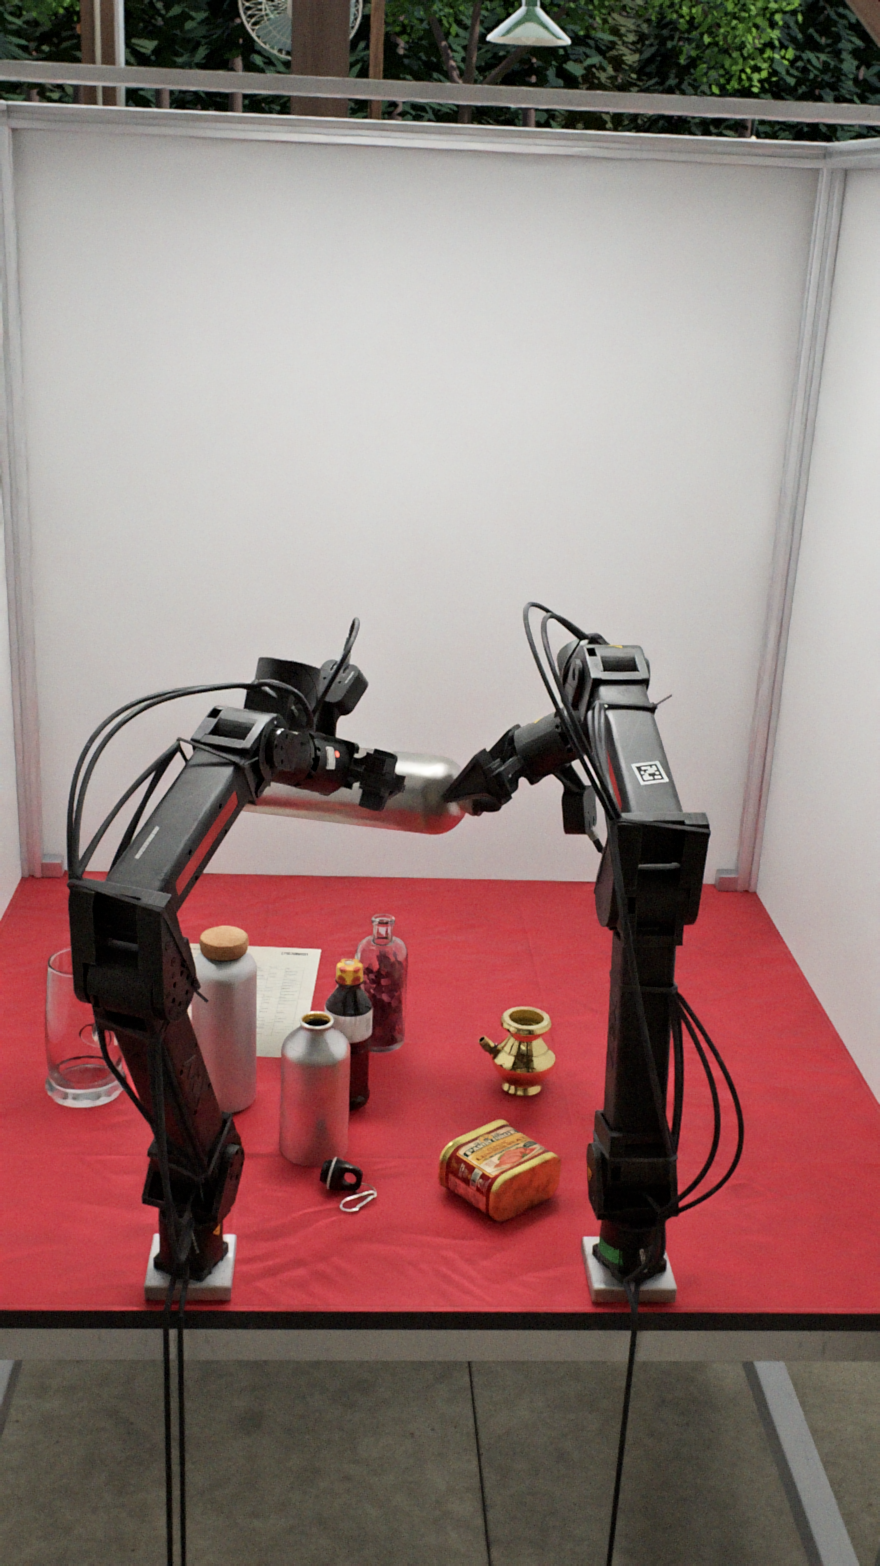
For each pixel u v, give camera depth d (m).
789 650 2.306
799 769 2.242
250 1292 1.511
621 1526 2.208
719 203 2.127
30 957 2.141
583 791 1.682
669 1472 2.307
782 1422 2.100
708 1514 2.236
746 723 2.388
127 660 2.306
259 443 2.207
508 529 2.267
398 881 2.434
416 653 2.325
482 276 2.145
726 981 2.167
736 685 2.367
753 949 2.265
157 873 1.296
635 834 1.417
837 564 2.093
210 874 2.427
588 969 2.182
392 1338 1.519
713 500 2.267
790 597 2.292
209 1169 1.453
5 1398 2.087
